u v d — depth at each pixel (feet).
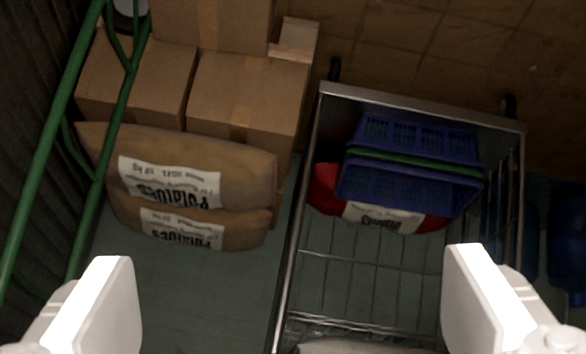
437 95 6.519
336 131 6.467
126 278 0.417
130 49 5.476
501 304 0.340
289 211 8.036
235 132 5.402
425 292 7.782
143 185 5.589
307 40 5.642
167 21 4.827
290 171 8.250
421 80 6.319
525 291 0.379
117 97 5.279
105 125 5.300
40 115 5.160
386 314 7.632
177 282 7.553
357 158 5.775
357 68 6.324
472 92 6.348
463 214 8.055
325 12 5.592
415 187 6.580
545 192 7.087
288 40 5.624
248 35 4.849
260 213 6.519
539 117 6.537
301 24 5.706
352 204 6.905
